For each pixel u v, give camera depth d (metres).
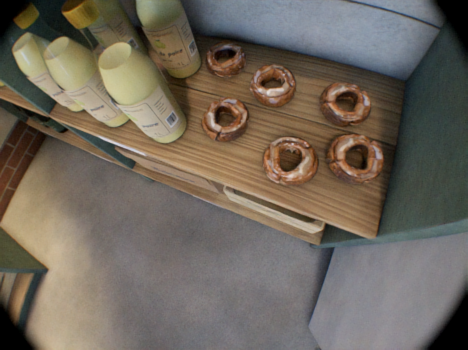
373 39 0.386
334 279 0.731
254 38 0.502
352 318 0.492
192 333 0.871
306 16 0.403
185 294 0.926
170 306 0.918
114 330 0.911
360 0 0.333
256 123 0.444
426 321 0.260
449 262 0.267
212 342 0.851
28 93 0.475
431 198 0.235
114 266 1.006
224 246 0.969
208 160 0.433
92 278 1.001
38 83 0.414
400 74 0.424
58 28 0.482
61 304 0.977
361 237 0.410
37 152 1.302
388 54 0.398
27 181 1.243
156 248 1.007
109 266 1.009
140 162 0.845
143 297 0.944
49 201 1.172
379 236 0.340
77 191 1.164
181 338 0.870
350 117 0.391
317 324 0.708
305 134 0.422
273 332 0.834
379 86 0.432
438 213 0.213
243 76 0.485
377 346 0.348
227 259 0.949
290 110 0.442
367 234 0.350
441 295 0.255
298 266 0.901
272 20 0.441
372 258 0.519
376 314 0.401
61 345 0.910
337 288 0.671
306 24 0.418
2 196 1.160
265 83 0.458
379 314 0.391
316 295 0.856
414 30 0.332
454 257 0.260
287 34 0.458
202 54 0.524
